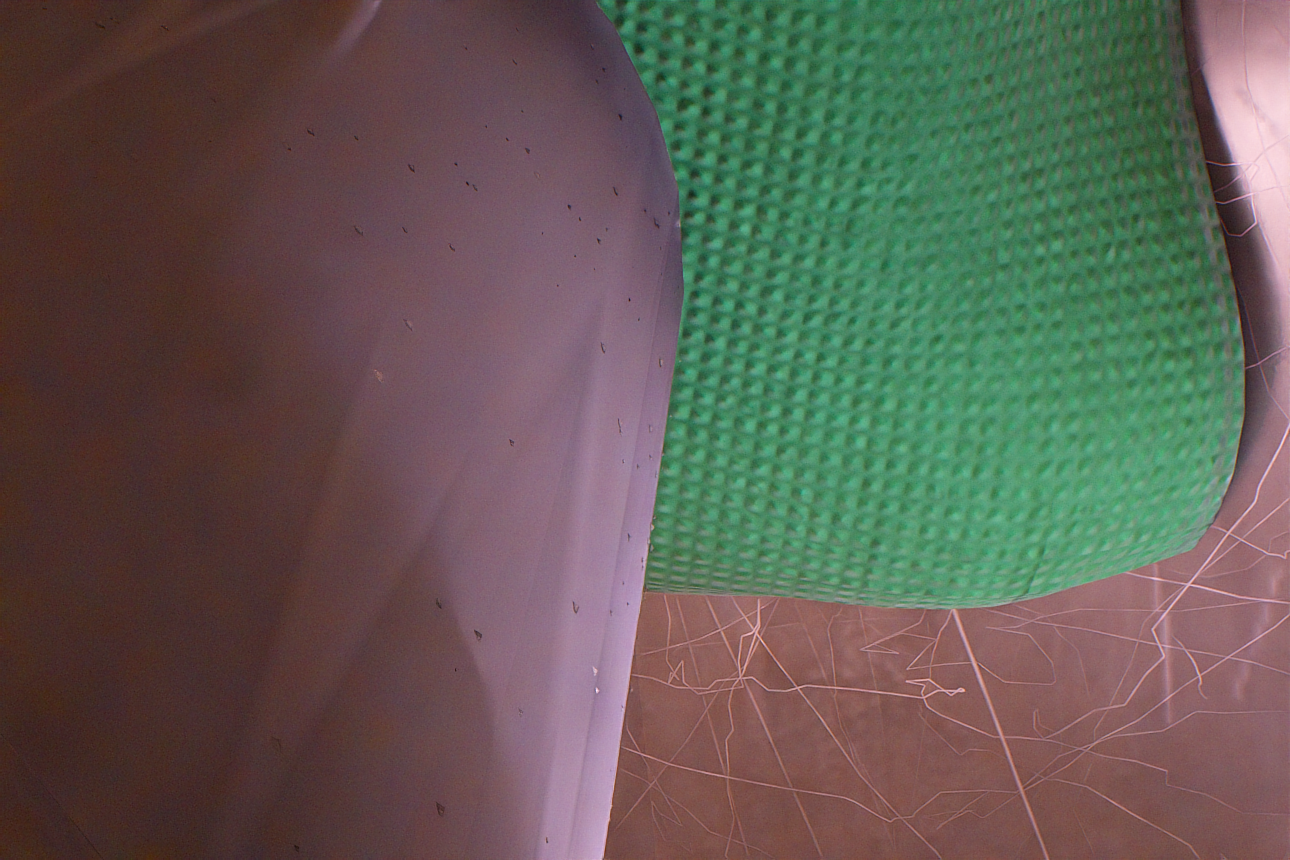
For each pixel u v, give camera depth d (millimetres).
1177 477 267
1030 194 253
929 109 243
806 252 249
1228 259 263
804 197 246
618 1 242
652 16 241
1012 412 259
